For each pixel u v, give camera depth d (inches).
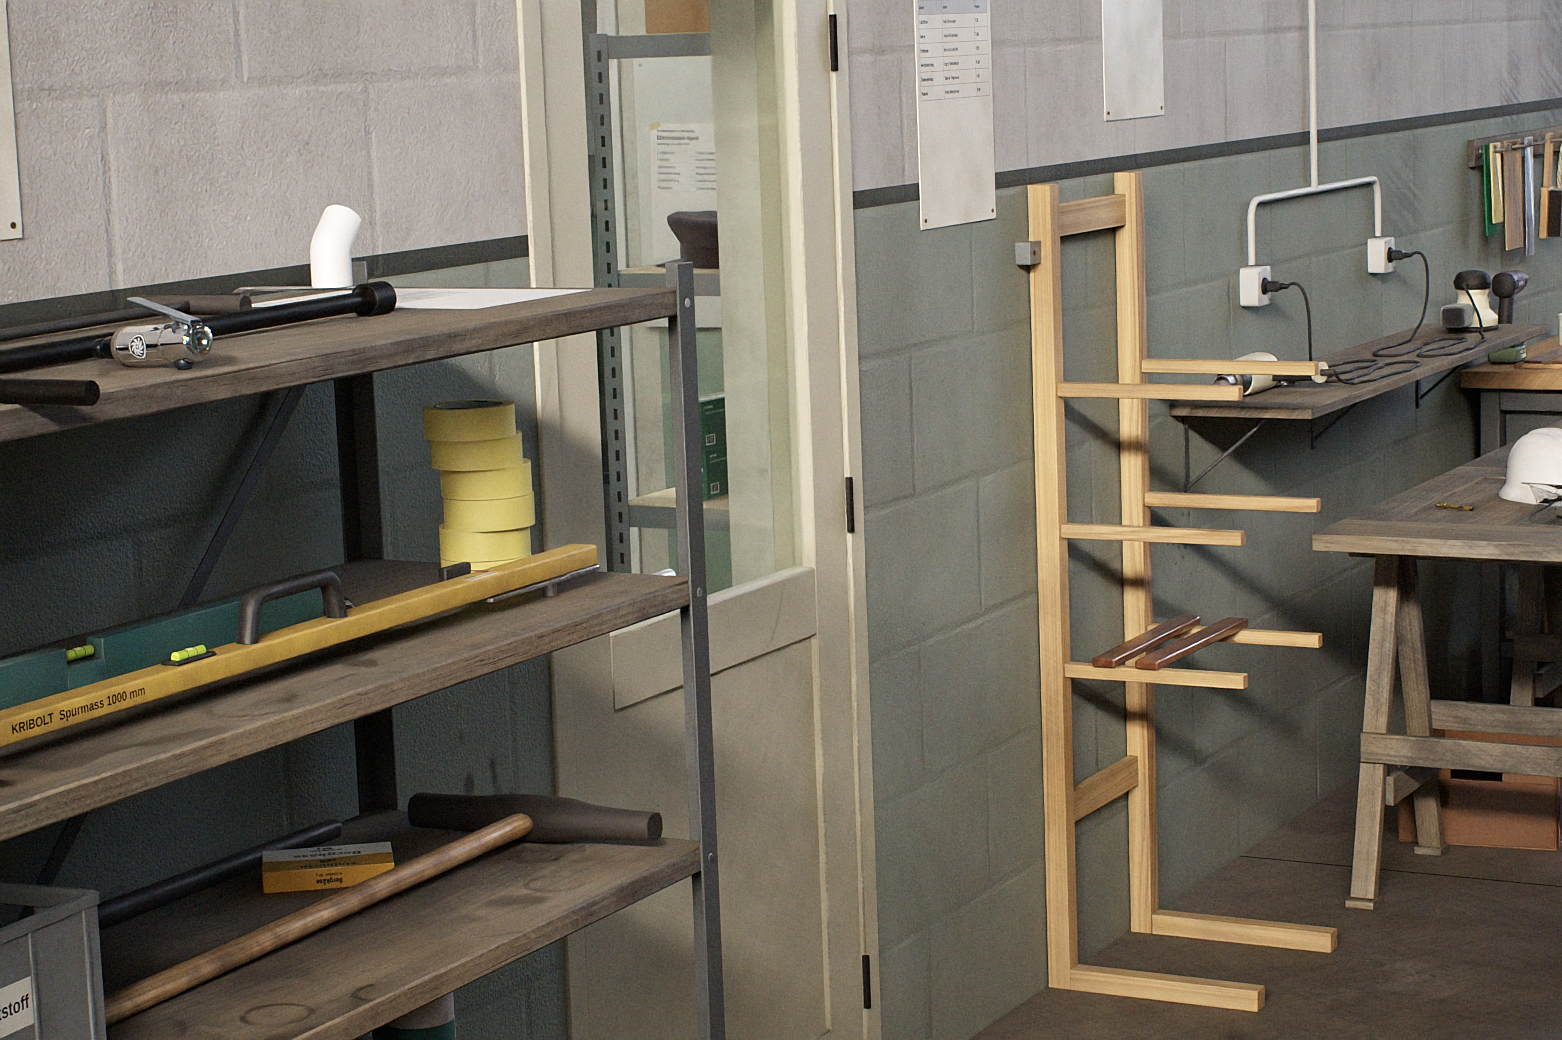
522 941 135.69
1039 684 232.62
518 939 135.41
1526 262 340.08
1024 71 226.34
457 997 168.23
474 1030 169.75
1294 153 275.75
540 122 171.61
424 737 164.69
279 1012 125.52
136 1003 125.14
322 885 143.62
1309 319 264.90
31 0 136.93
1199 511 259.25
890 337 209.50
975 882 224.25
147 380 113.50
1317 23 279.68
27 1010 115.61
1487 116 325.57
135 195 143.34
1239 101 263.72
